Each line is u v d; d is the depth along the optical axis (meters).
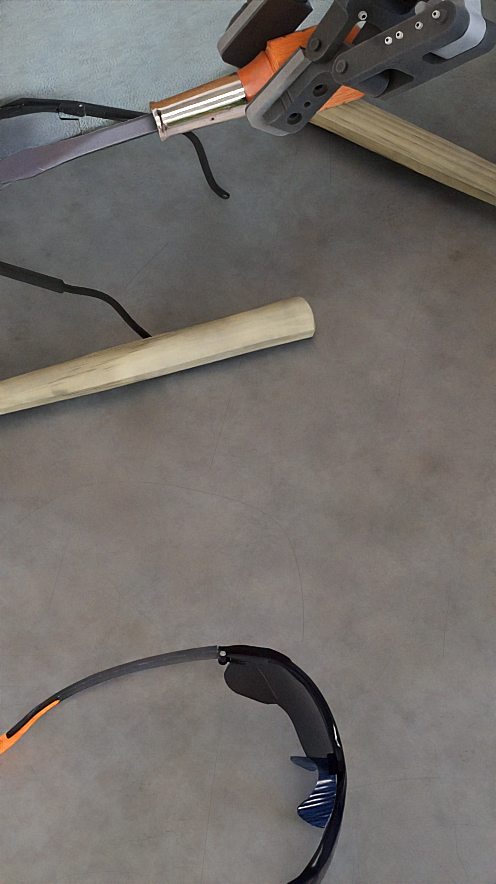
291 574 0.836
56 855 0.729
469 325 0.961
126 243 1.008
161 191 1.042
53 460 0.887
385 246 1.008
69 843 0.733
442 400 0.920
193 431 0.903
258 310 0.939
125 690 0.788
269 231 1.017
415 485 0.877
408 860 0.729
